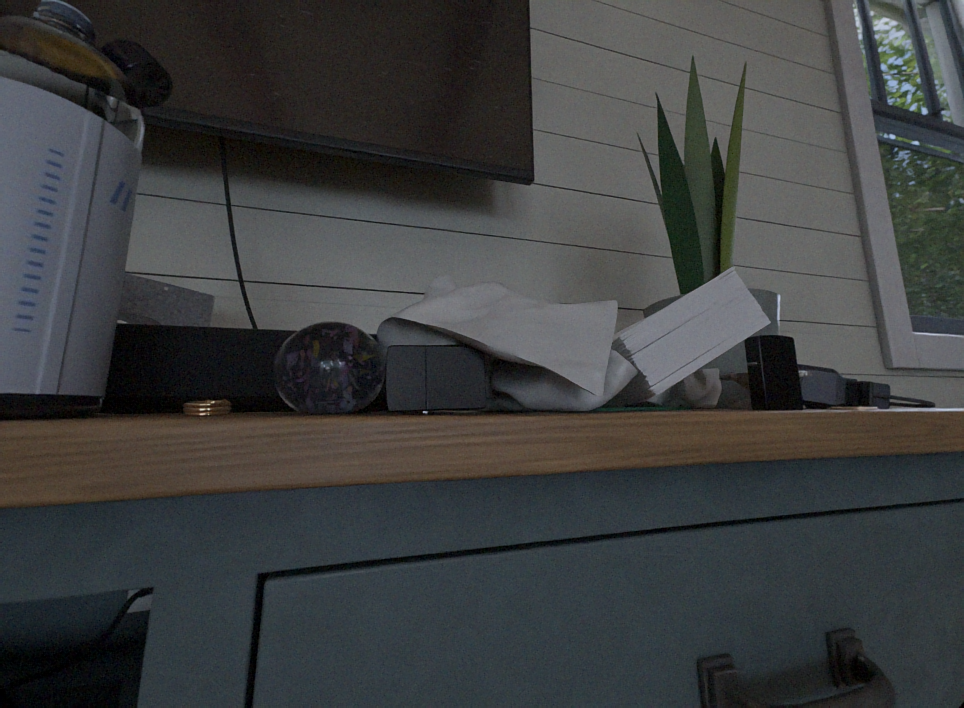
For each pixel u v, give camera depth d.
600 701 0.210
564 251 0.788
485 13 0.676
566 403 0.244
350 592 0.186
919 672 0.275
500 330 0.228
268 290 0.623
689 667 0.228
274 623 0.176
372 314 0.663
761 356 0.299
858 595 0.270
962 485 0.318
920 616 0.283
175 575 0.169
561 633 0.210
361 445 0.179
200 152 0.628
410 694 0.186
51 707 0.311
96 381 0.218
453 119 0.625
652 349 0.288
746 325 0.304
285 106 0.553
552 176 0.808
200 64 0.531
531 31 0.855
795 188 1.014
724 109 0.987
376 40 0.609
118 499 0.153
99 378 0.221
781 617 0.250
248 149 0.649
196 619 0.169
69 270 0.204
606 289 0.801
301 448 0.172
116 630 0.484
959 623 0.293
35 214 0.196
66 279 0.203
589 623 0.215
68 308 0.203
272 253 0.634
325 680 0.178
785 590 0.255
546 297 0.760
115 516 0.166
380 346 0.271
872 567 0.278
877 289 1.018
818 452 0.255
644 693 0.218
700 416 0.234
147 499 0.170
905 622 0.278
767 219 0.967
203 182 0.622
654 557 0.232
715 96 0.986
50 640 0.466
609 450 0.213
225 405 0.213
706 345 0.295
